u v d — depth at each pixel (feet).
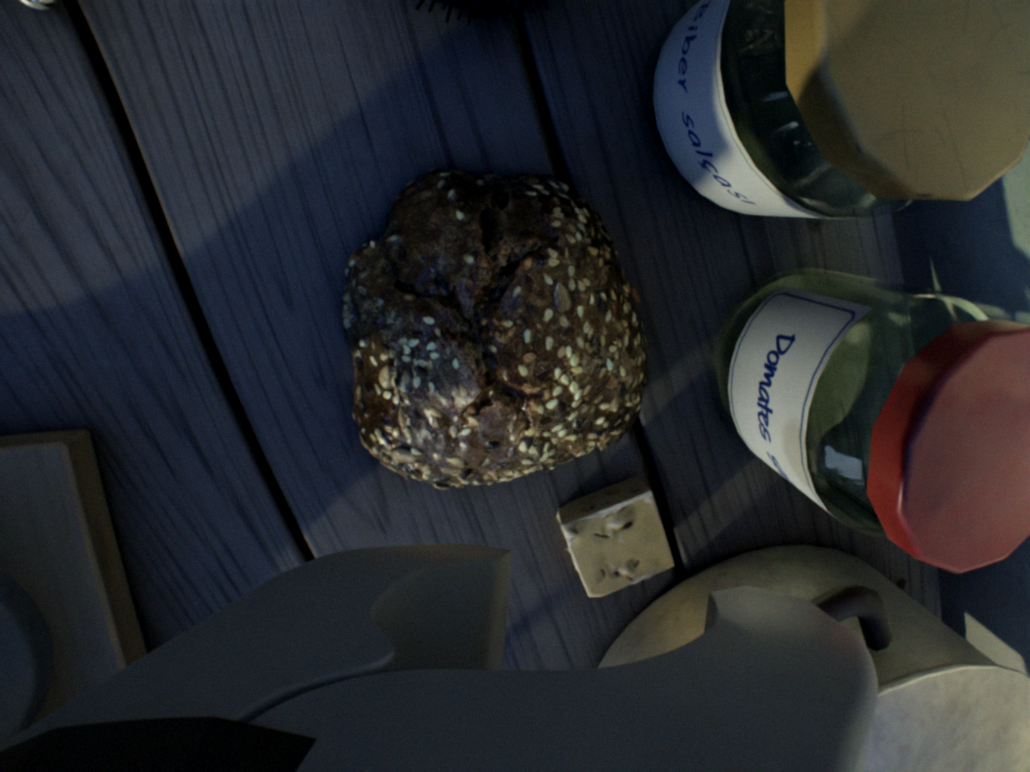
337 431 0.744
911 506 0.517
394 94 0.698
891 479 0.524
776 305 0.762
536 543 0.848
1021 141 0.487
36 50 0.579
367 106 0.691
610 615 0.903
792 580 0.848
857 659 0.254
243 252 0.677
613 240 0.808
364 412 0.700
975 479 0.536
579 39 0.750
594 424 0.733
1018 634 1.027
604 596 0.894
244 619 0.213
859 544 1.023
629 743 0.176
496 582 0.393
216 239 0.665
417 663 0.308
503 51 0.725
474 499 0.812
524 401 0.676
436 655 0.327
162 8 0.604
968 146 0.470
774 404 0.687
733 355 0.795
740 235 0.858
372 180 0.708
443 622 0.333
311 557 0.788
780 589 0.828
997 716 0.639
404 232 0.673
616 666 0.227
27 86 0.582
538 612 0.868
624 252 0.815
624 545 0.815
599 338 0.700
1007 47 0.467
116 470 0.670
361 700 0.177
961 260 0.918
